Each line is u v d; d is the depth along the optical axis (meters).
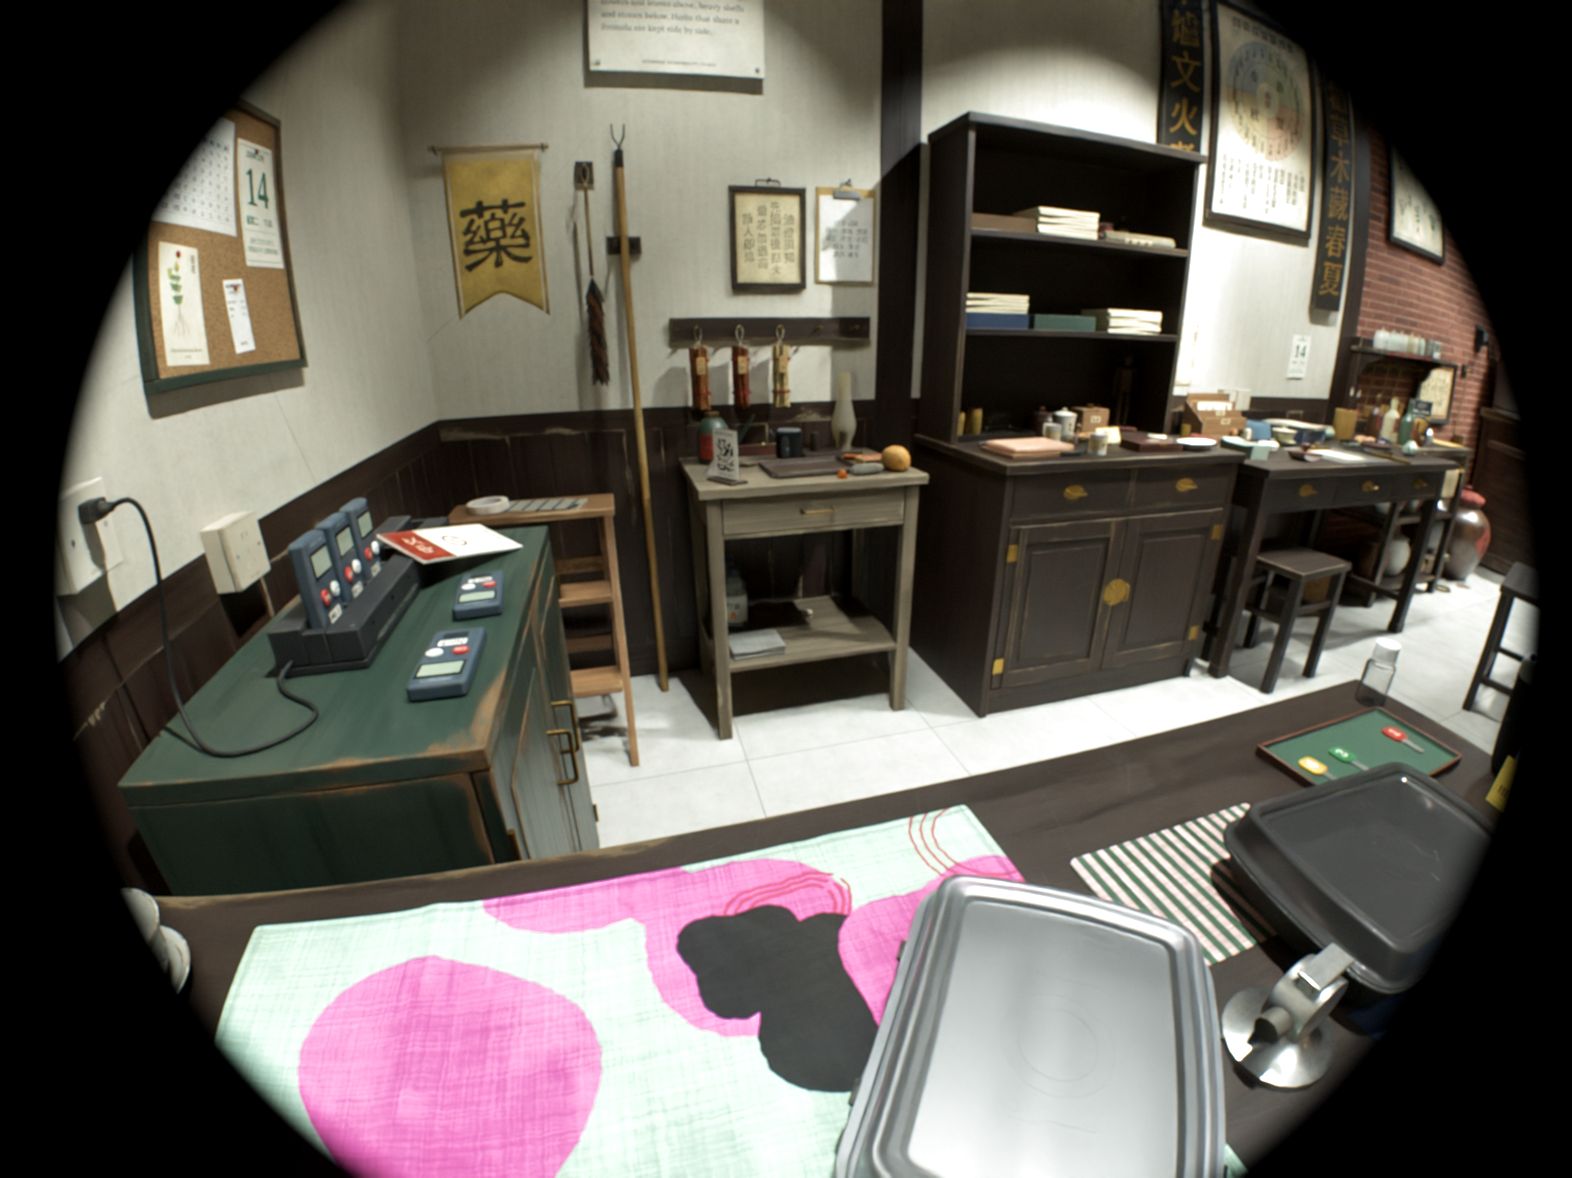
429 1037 0.364
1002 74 1.934
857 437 2.255
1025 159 2.026
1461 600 2.915
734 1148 0.315
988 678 2.029
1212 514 2.044
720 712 1.939
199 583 0.693
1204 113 2.153
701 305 1.964
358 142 1.257
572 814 1.065
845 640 2.062
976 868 0.507
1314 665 2.232
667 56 1.662
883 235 2.029
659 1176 0.299
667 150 1.779
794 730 2.029
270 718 0.580
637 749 1.867
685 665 2.391
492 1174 0.291
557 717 1.019
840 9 1.747
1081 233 1.974
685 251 1.895
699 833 0.550
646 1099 0.339
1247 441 2.173
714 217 1.881
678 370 2.014
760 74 1.741
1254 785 0.587
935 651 2.334
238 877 0.526
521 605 0.841
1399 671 2.274
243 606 0.789
